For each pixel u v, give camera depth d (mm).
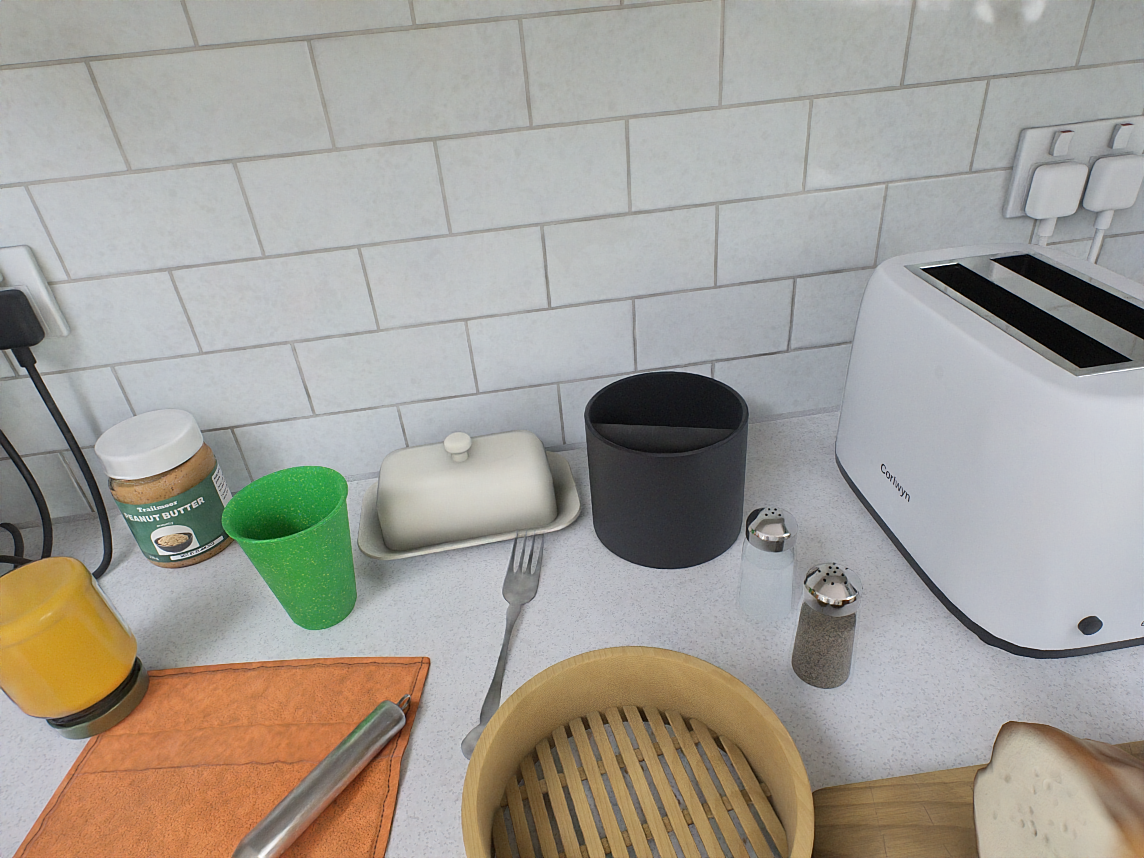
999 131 610
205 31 496
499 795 398
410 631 530
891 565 548
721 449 510
